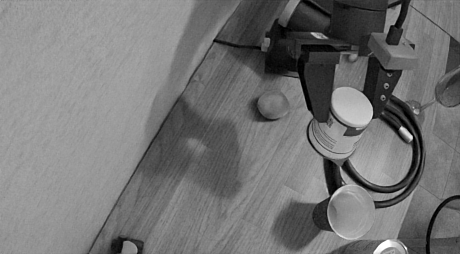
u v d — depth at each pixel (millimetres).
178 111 625
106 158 430
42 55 199
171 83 539
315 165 616
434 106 654
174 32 418
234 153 614
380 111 381
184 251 578
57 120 263
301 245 587
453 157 1598
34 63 196
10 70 177
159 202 593
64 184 341
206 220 590
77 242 487
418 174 609
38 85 213
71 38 220
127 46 315
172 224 586
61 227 392
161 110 570
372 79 367
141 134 531
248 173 608
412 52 266
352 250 557
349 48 336
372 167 620
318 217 554
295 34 333
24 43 176
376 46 277
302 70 364
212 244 582
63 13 195
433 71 672
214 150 614
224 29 663
